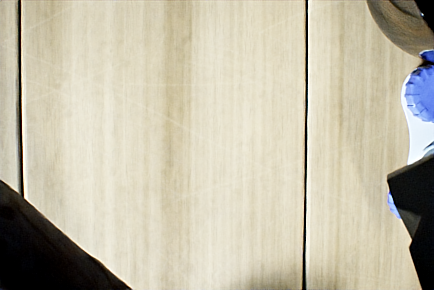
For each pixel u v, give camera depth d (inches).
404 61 16.21
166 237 16.00
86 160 15.64
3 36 15.18
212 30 15.67
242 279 16.29
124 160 15.73
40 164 15.54
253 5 15.71
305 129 16.38
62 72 15.40
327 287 16.53
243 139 15.98
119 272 15.96
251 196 16.12
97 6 15.35
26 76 15.32
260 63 15.86
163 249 16.02
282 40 15.86
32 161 15.51
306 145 16.31
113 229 15.85
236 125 15.93
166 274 16.08
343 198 16.36
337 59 16.04
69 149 15.58
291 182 16.19
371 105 16.23
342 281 16.56
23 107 15.39
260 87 15.91
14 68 15.28
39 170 15.55
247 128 15.96
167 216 15.96
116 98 15.58
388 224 16.55
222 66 15.77
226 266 16.22
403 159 16.44
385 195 16.47
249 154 16.02
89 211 15.76
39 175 15.56
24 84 15.34
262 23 15.77
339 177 16.30
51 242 2.51
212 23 15.66
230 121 15.91
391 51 16.16
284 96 15.99
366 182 16.39
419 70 15.64
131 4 15.42
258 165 16.07
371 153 16.33
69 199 15.68
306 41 16.15
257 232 16.22
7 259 2.32
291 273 16.40
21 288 2.34
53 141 15.52
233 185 16.05
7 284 2.30
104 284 2.60
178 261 16.08
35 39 15.27
